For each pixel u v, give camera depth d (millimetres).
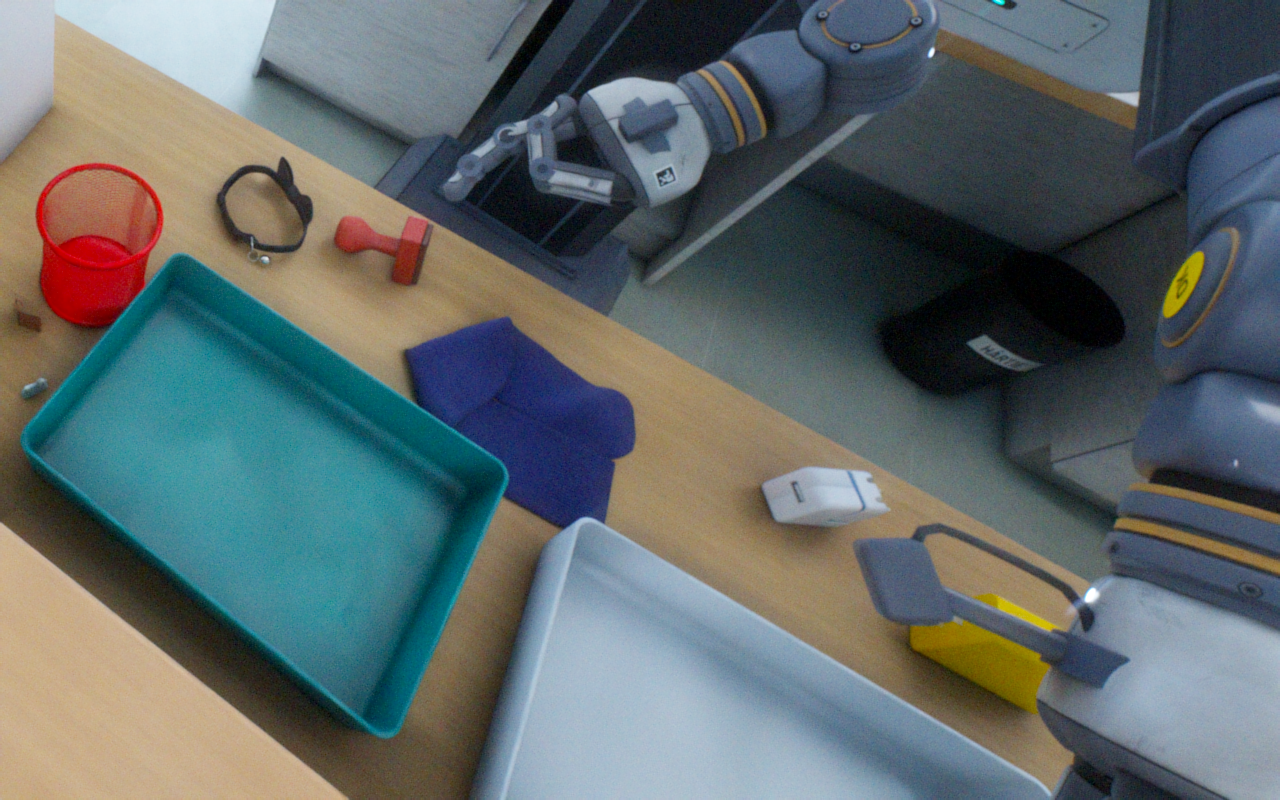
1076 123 1580
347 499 542
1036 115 1609
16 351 589
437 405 577
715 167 1742
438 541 529
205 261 646
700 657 501
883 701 459
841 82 495
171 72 2021
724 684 494
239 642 489
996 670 486
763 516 560
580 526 504
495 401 592
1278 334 231
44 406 515
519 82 1314
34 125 713
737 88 511
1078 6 642
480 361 606
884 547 272
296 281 642
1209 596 227
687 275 1780
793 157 1418
